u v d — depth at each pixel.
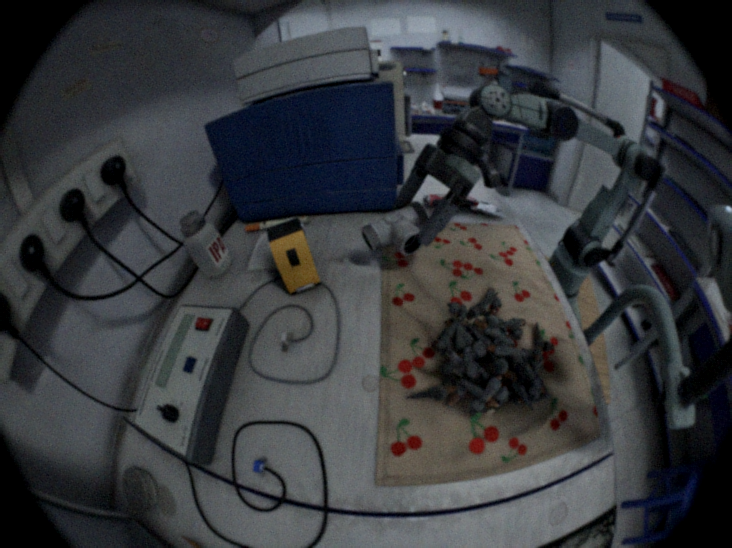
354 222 0.400
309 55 0.228
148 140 0.216
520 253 0.314
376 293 0.289
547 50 1.063
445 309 0.261
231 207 0.493
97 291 0.164
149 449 0.146
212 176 0.407
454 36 1.289
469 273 0.295
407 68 1.551
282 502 0.133
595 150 1.274
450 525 0.111
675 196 0.413
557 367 0.189
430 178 0.511
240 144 0.312
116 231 0.194
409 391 0.202
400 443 0.170
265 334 0.260
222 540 0.093
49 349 0.071
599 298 1.082
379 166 0.345
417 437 0.172
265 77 0.249
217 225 0.446
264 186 0.376
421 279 0.296
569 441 0.132
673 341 0.070
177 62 0.197
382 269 0.314
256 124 0.287
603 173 1.404
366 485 0.147
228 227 0.439
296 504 0.135
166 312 0.296
